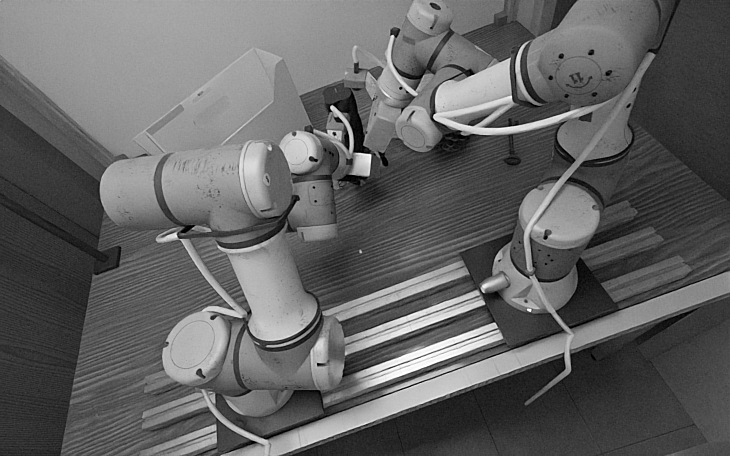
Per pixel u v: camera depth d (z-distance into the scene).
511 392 1.269
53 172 1.222
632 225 0.665
